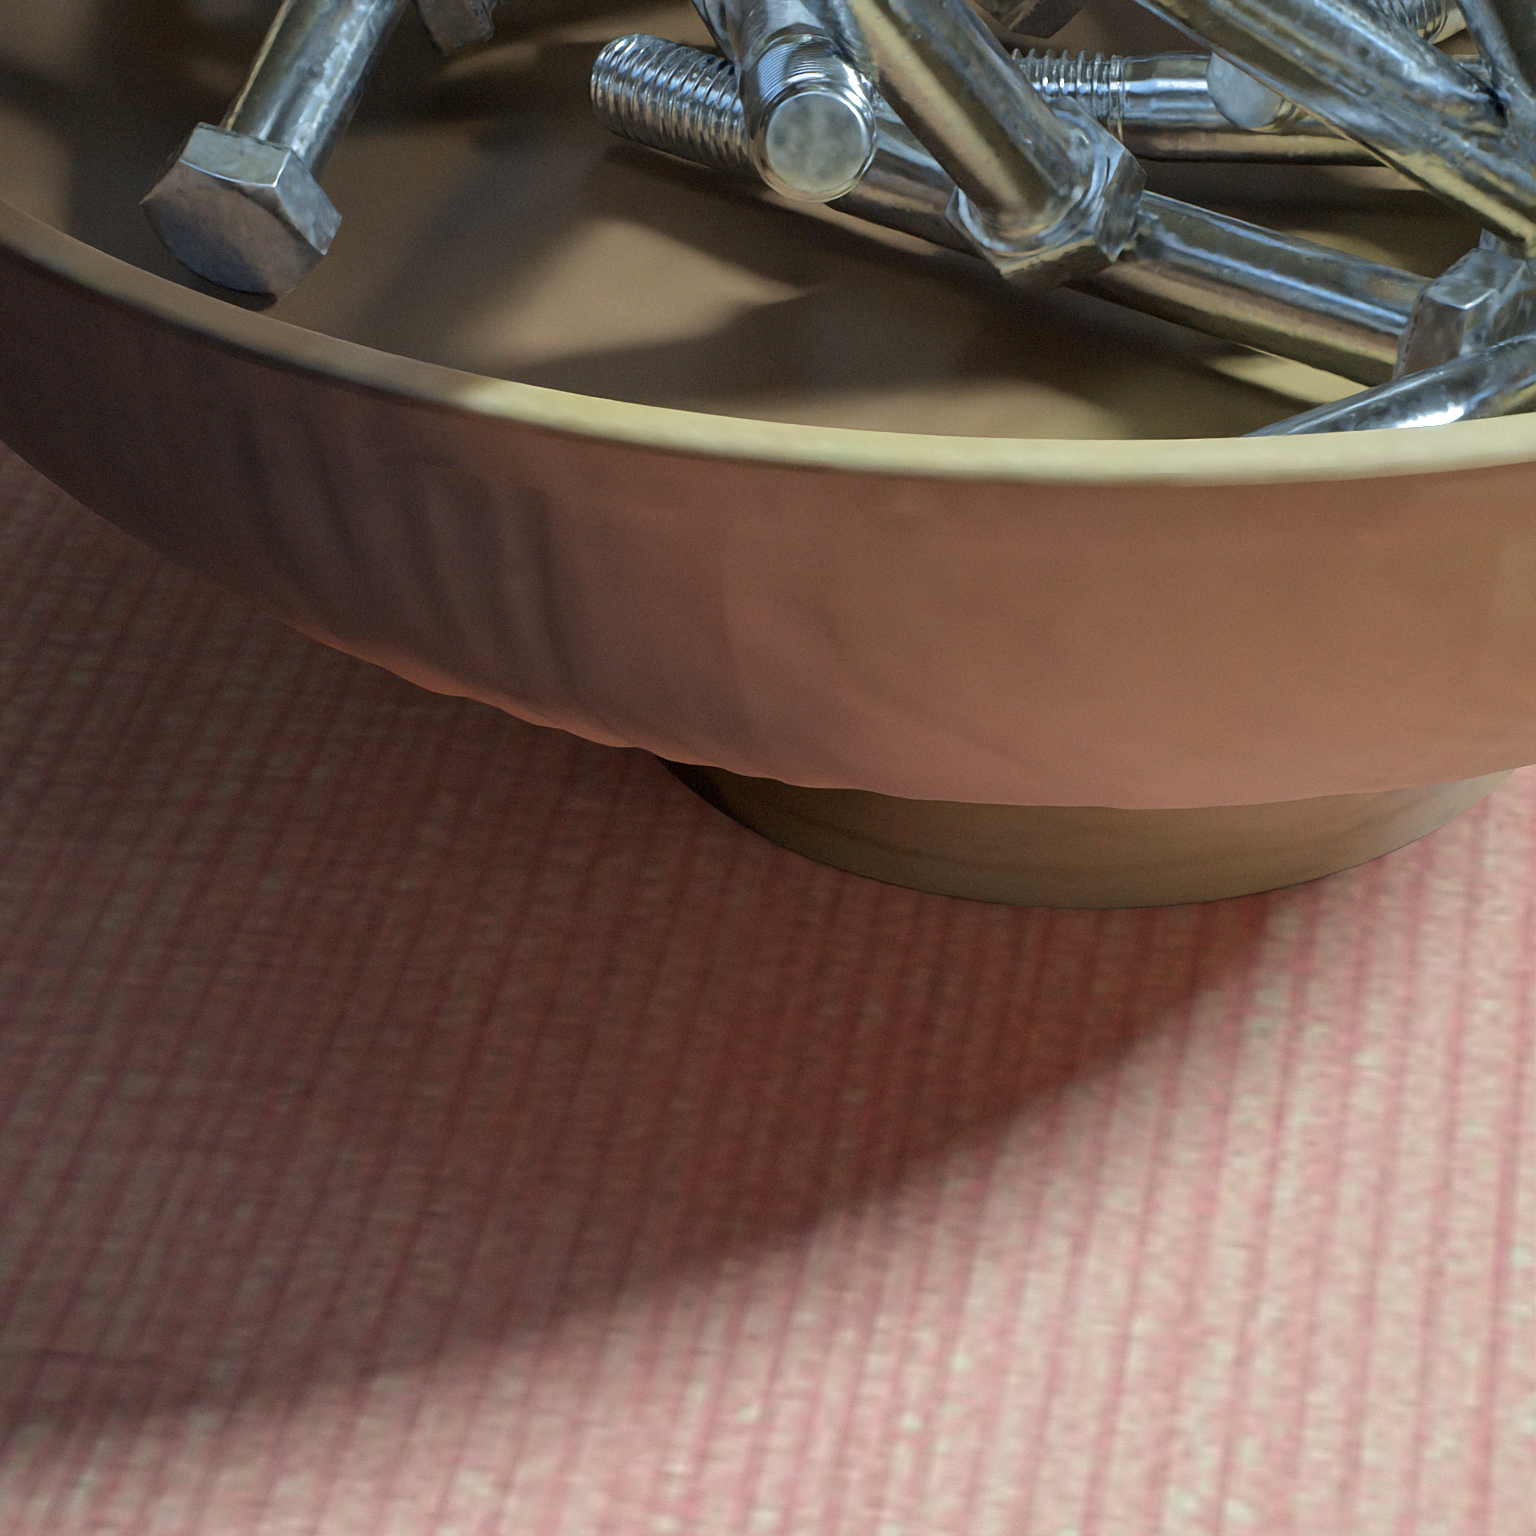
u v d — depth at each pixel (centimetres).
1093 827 47.3
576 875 48.8
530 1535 40.4
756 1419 41.5
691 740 38.3
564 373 45.6
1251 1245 43.4
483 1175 44.6
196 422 37.1
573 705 38.4
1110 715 36.2
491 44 52.0
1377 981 46.8
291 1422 41.7
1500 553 34.8
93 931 48.3
